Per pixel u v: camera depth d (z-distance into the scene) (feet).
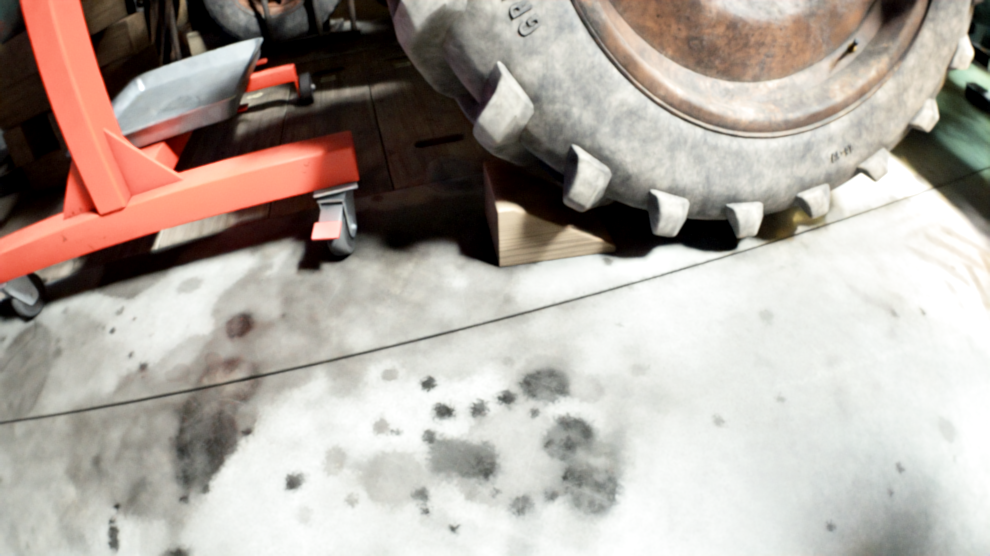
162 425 1.672
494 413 1.762
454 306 2.184
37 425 1.564
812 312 2.050
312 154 2.112
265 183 2.111
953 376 1.626
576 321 2.094
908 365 1.733
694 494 1.460
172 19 5.377
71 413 1.677
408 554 1.356
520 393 1.826
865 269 2.258
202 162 3.424
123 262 2.502
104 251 2.605
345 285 2.306
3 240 1.776
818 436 1.556
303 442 1.663
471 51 1.570
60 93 1.425
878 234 2.496
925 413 1.519
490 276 2.326
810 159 2.054
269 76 3.805
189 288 2.312
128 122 2.721
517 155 2.141
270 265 2.435
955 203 2.799
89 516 1.293
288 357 1.972
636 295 2.198
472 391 1.839
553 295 2.218
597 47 1.656
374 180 3.035
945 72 1.711
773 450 1.545
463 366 1.931
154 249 2.587
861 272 2.241
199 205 2.052
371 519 1.445
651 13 1.828
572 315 2.121
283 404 1.789
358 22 6.563
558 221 2.281
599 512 1.447
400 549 1.368
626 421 1.707
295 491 1.509
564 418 1.734
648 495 1.478
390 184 2.992
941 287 2.097
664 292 2.205
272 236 2.627
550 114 1.752
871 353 1.821
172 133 2.390
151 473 1.497
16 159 2.972
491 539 1.395
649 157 1.939
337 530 1.409
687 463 1.554
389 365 1.941
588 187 1.944
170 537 1.309
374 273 2.366
